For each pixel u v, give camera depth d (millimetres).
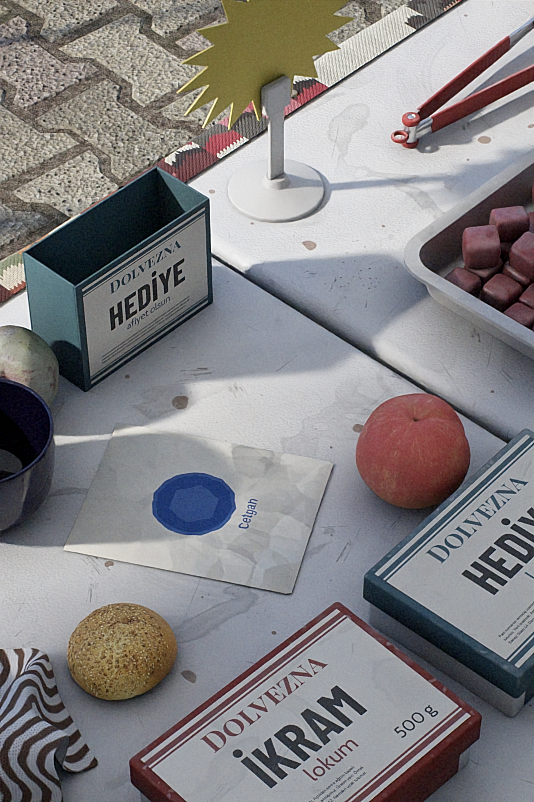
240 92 1642
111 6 3233
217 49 1593
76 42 3165
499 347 1603
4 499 1415
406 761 1264
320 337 1612
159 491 1495
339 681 1307
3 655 1386
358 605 1419
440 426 1439
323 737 1277
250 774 1257
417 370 1590
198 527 1470
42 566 1446
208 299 1634
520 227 1639
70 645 1367
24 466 1497
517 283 1617
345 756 1266
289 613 1414
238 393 1568
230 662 1385
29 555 1453
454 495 1421
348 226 1708
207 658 1387
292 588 1428
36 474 1422
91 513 1480
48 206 2887
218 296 1647
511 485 1427
